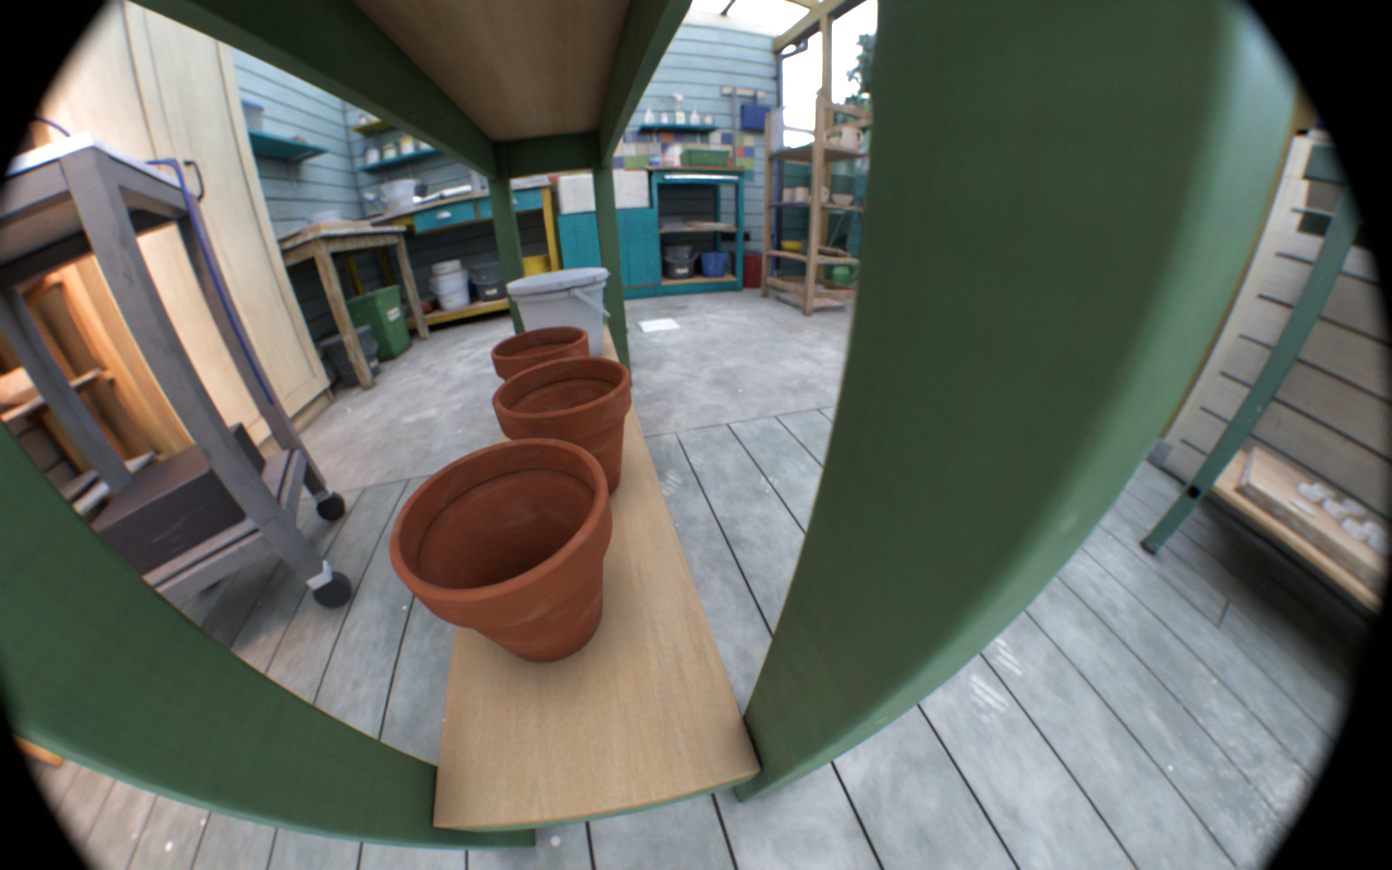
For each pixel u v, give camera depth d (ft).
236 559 1.101
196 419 0.859
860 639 0.274
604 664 0.832
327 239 3.493
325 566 1.522
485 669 0.801
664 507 1.320
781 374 4.066
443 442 3.132
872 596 0.255
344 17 0.468
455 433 3.263
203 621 1.311
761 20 6.083
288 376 3.352
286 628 1.424
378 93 0.718
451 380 4.507
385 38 0.676
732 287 8.475
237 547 1.100
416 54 0.854
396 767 0.470
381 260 7.088
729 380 3.954
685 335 5.428
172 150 1.321
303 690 1.160
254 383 1.525
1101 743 0.796
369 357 4.863
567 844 0.855
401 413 3.754
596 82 1.509
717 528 2.162
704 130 7.470
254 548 1.166
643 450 1.631
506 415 1.032
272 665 1.220
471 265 8.081
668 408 3.457
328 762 0.335
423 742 1.097
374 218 5.378
